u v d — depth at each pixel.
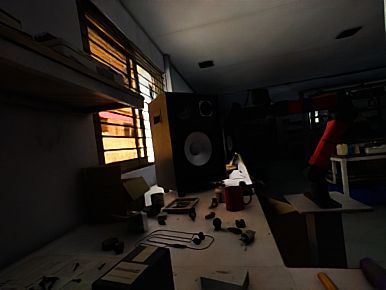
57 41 0.632
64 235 0.840
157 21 1.837
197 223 0.793
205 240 0.643
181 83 3.310
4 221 0.648
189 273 0.485
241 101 6.152
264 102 0.843
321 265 0.810
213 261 0.523
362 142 4.243
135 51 1.818
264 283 0.422
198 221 0.813
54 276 0.536
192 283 0.449
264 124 9.489
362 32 2.602
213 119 1.400
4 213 0.650
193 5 1.689
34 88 0.668
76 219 0.918
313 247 0.853
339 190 3.006
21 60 0.423
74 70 0.564
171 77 2.539
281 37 2.431
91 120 1.091
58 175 0.853
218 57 2.775
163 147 1.284
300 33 2.396
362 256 1.766
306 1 1.835
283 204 1.551
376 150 2.574
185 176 1.255
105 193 0.914
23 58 0.428
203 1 1.657
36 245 0.734
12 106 0.709
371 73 4.753
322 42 2.722
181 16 1.809
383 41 2.988
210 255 0.553
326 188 0.813
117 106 0.965
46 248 0.735
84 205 0.974
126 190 0.904
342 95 0.771
